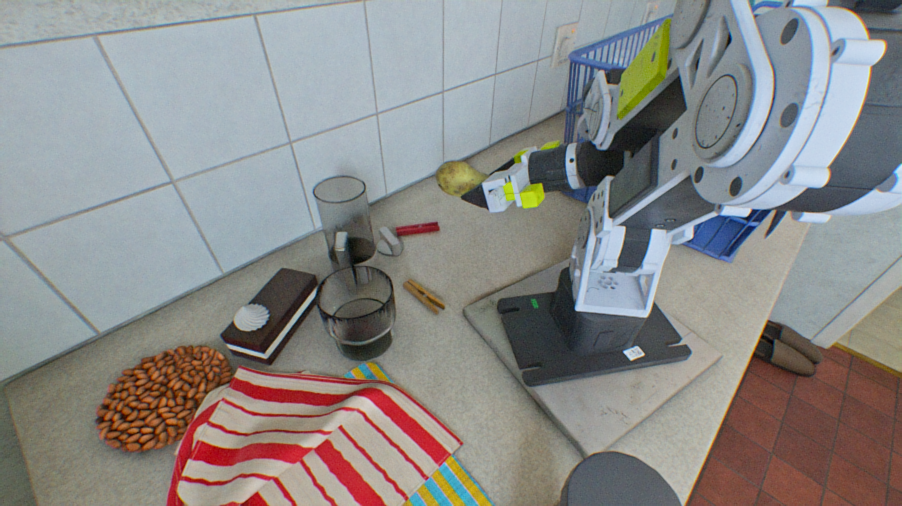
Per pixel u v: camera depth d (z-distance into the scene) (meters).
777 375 1.544
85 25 0.355
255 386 0.432
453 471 0.380
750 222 0.566
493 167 0.827
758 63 0.160
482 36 0.713
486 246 0.635
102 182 0.412
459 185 0.549
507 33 0.759
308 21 0.484
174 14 0.396
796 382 1.524
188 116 0.440
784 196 0.167
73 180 0.394
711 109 0.184
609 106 0.377
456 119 0.771
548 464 0.390
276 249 0.622
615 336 0.440
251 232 0.566
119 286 0.473
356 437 0.398
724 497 1.214
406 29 0.590
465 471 0.380
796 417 1.417
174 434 0.384
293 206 0.596
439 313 0.528
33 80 0.342
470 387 0.449
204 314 0.513
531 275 0.588
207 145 0.468
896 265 1.357
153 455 0.383
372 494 0.361
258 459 0.354
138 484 0.364
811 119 0.143
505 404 0.435
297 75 0.506
